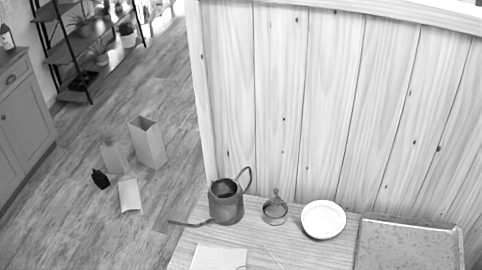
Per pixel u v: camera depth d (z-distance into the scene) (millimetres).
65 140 2792
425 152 985
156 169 2517
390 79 879
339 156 1086
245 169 1152
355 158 1073
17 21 2533
